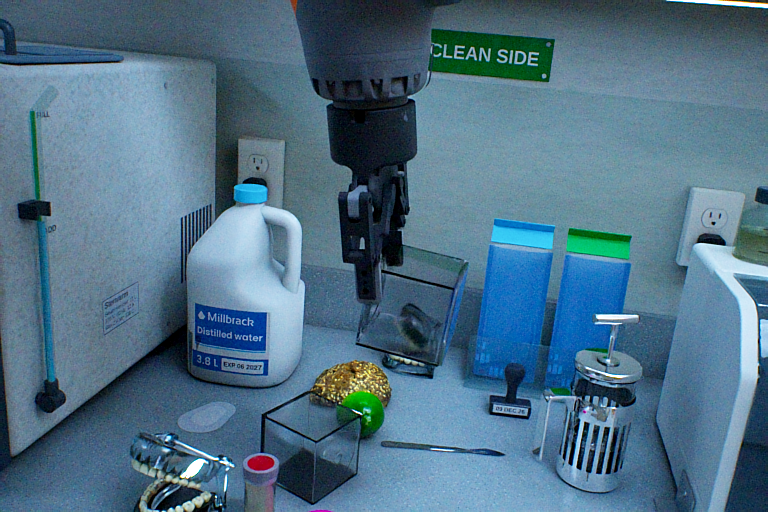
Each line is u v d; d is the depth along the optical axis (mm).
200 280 937
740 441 672
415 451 862
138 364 1017
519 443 900
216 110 1154
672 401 886
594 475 802
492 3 1032
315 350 1111
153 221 953
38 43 1104
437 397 998
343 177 1145
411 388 1017
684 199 1056
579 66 1033
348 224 567
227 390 966
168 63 946
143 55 1029
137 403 914
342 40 532
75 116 759
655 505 795
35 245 723
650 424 975
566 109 1052
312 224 1176
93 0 1142
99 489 743
